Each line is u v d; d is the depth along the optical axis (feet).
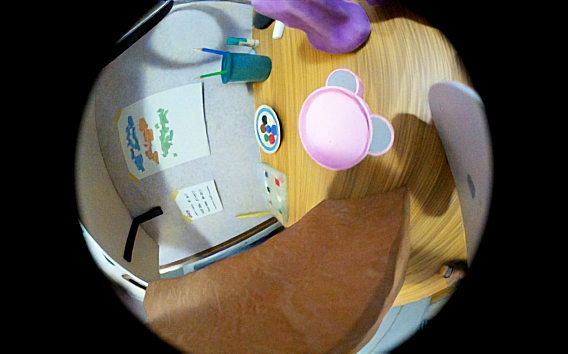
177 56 0.401
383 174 0.375
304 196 0.874
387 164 0.351
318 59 0.393
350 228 0.383
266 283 0.247
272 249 0.411
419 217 0.247
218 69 0.712
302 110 0.531
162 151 0.669
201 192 1.037
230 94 0.896
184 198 0.928
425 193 0.224
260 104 0.936
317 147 0.597
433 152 0.177
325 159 0.580
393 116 0.273
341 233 0.395
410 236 0.279
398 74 0.182
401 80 0.186
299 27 0.200
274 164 1.084
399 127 0.269
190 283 0.212
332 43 0.233
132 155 0.448
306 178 0.789
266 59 0.596
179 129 0.720
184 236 1.001
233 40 0.498
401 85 0.196
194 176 0.952
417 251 0.229
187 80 0.590
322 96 0.457
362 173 0.458
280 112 0.768
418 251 0.224
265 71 0.649
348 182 0.534
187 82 0.599
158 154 0.648
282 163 0.969
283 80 0.626
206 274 0.270
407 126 0.241
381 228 0.238
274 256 0.365
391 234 0.189
